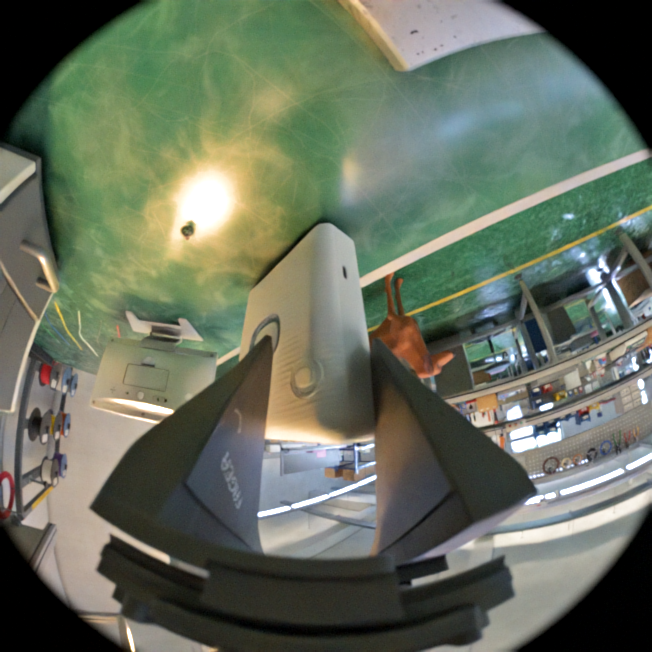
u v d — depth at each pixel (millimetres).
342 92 57
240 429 59
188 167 81
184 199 99
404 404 57
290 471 2970
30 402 398
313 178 98
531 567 750
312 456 3405
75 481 588
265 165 89
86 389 897
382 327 1262
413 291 1473
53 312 173
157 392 191
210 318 225
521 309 1397
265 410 84
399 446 57
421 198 107
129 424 1071
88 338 260
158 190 88
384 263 160
